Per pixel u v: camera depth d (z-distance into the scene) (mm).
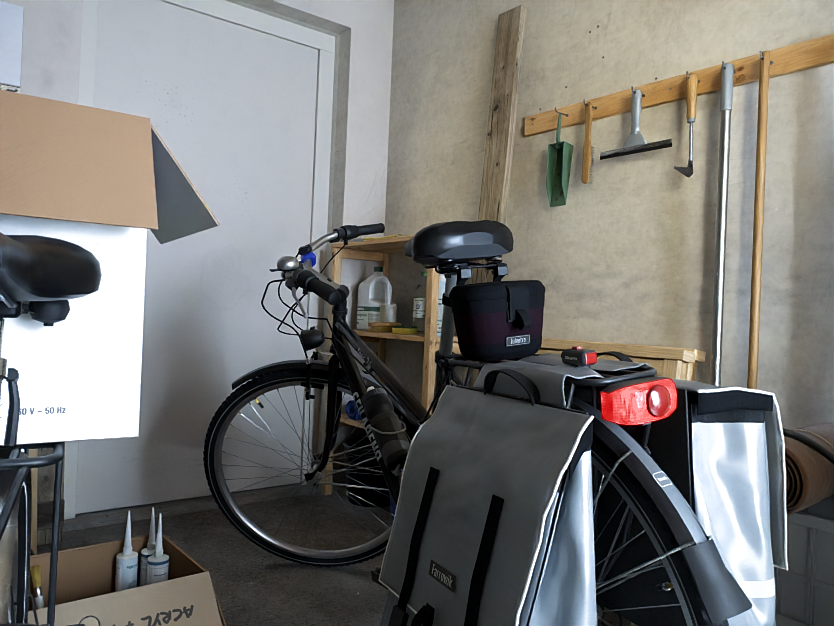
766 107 1752
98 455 2591
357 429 3133
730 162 1885
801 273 1728
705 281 1931
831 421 1661
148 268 2691
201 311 2828
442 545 966
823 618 1263
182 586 1421
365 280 3006
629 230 2137
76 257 740
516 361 1122
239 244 2925
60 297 716
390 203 3174
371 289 2950
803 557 1294
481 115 2699
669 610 1018
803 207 1730
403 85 3126
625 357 1080
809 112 1726
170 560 1641
